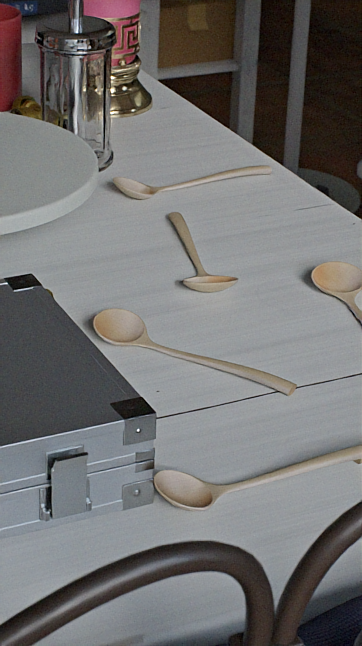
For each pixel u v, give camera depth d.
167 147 1.477
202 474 0.952
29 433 0.864
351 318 1.157
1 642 0.537
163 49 3.489
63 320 0.993
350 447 0.960
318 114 3.918
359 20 4.749
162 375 1.065
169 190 1.372
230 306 1.168
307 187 1.397
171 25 3.471
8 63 1.532
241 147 1.485
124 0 1.508
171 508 0.916
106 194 1.362
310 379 1.068
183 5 3.473
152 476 0.914
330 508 0.923
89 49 1.343
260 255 1.256
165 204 1.347
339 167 3.578
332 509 0.922
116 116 1.547
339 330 1.138
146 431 0.893
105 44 1.352
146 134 1.508
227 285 1.172
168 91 1.633
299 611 0.610
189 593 0.842
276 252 1.262
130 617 0.820
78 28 1.354
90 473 0.889
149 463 0.905
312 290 1.199
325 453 0.980
